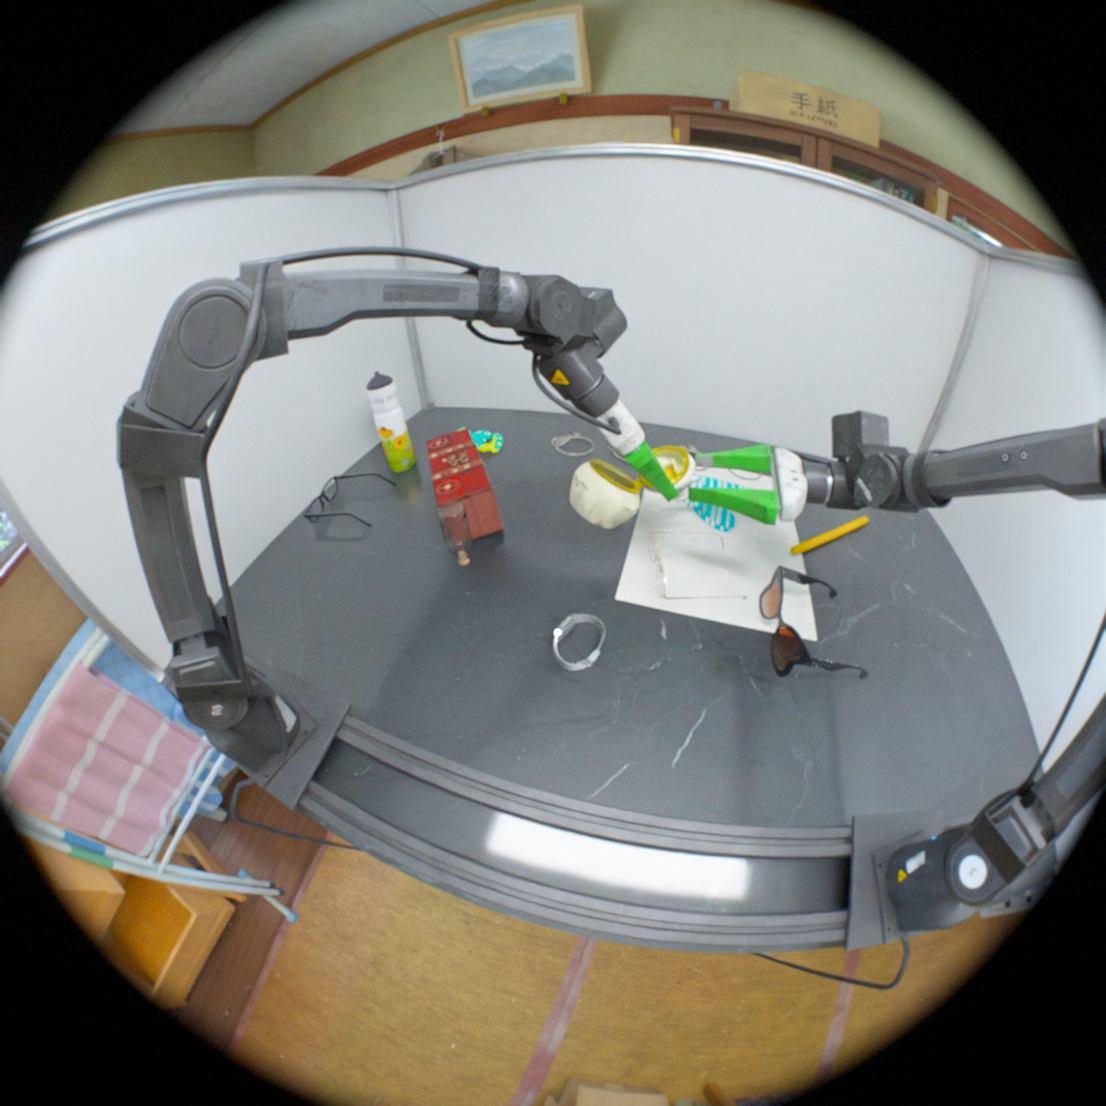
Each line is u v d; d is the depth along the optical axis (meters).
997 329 0.328
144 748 0.376
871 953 0.416
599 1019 0.469
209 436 0.142
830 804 0.268
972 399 0.450
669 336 0.740
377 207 0.605
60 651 0.655
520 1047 0.402
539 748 0.356
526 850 0.277
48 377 0.157
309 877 0.736
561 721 0.378
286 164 0.922
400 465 0.762
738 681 0.396
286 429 0.603
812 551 0.548
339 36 0.375
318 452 0.702
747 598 0.487
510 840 0.285
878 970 0.358
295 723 0.317
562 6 0.383
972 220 0.419
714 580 0.515
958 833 0.128
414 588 0.526
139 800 0.339
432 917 0.704
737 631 0.448
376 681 0.414
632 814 0.276
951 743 0.268
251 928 0.546
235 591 0.523
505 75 0.611
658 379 0.819
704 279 0.627
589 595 0.507
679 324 0.713
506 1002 0.516
